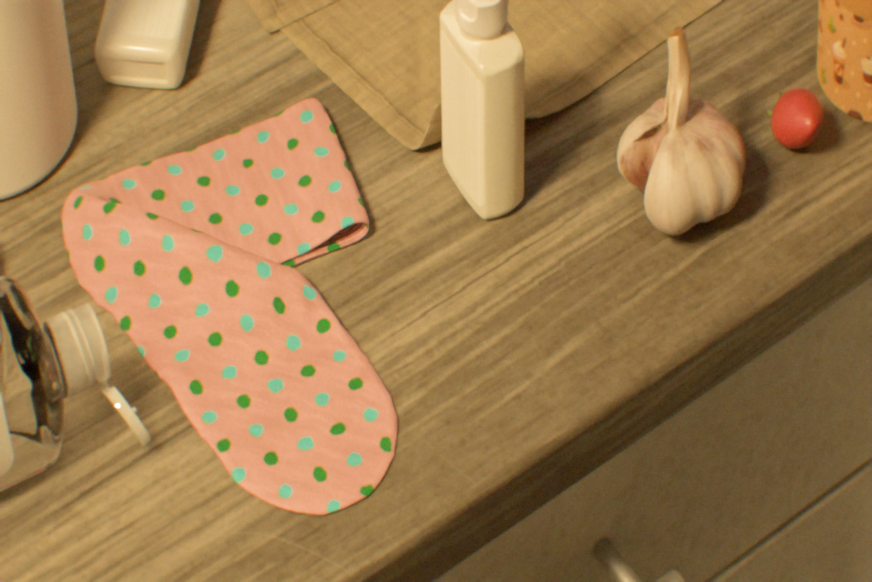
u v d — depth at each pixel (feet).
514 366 3.107
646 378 3.096
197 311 3.142
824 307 3.288
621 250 3.235
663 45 3.496
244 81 3.463
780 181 3.314
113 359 3.126
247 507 2.967
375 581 2.930
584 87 3.434
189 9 3.448
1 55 3.157
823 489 3.725
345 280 3.209
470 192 3.263
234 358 3.107
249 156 3.342
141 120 3.415
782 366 3.440
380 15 3.542
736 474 3.518
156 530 2.946
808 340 3.450
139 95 3.449
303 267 3.225
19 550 2.929
